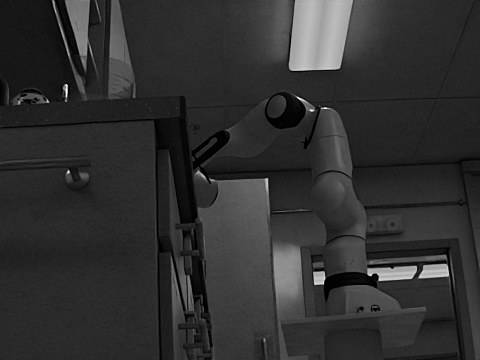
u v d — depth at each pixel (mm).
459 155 5547
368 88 4712
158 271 1274
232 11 3999
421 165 5641
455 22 4152
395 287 8123
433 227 5454
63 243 1193
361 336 2040
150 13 3975
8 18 1978
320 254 5365
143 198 1223
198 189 2548
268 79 4577
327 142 2285
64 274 1174
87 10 2299
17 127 1272
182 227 1377
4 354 1124
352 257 2144
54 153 1253
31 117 1277
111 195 1225
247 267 4024
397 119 5056
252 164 5514
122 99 1290
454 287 5304
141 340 1135
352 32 4205
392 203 5525
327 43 4147
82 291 1164
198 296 2033
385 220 5394
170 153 1382
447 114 5026
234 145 2487
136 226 1205
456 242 5398
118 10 3070
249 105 4812
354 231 2229
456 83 4700
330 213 2152
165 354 1160
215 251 4057
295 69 4352
